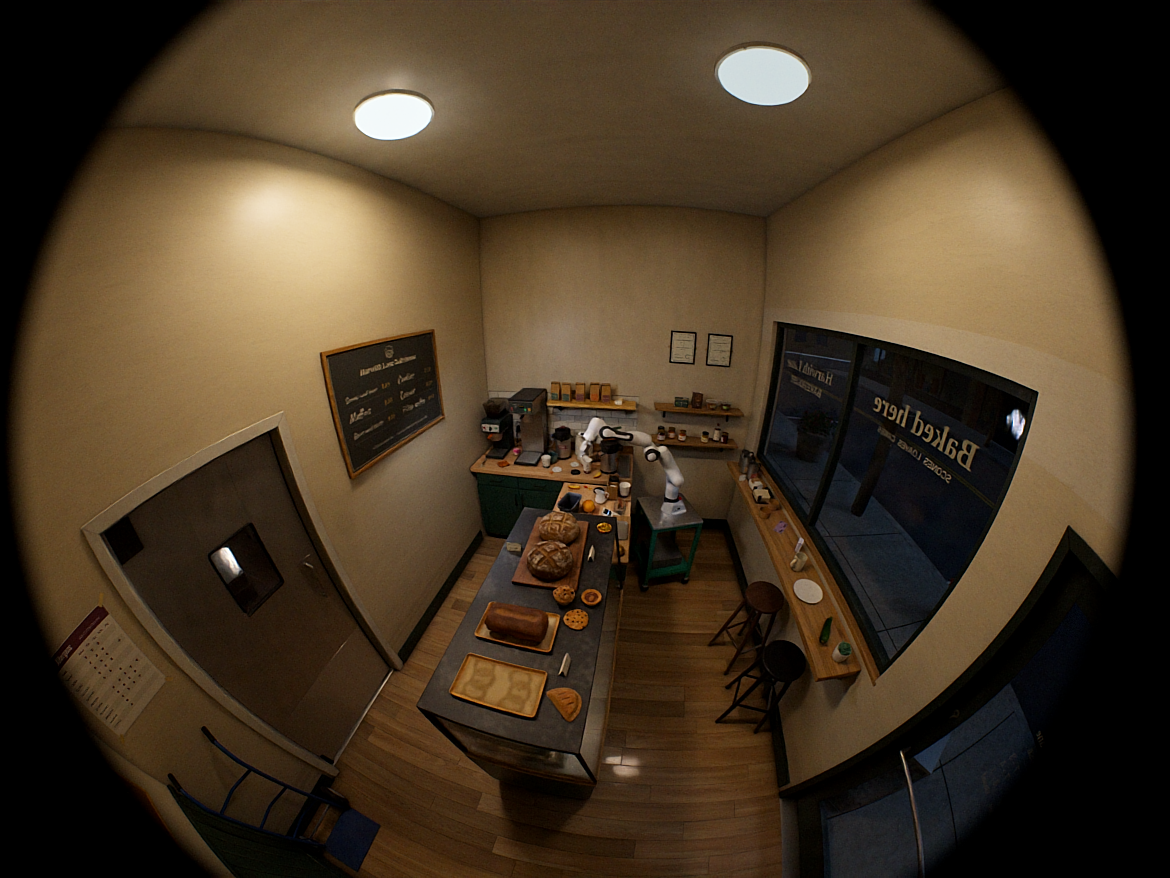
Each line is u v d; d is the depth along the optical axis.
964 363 0.575
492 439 3.253
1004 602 0.270
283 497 1.188
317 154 0.908
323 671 1.252
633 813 1.010
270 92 0.355
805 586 1.399
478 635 0.932
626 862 0.708
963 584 0.470
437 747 1.369
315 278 1.187
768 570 2.162
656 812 0.997
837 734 0.789
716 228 2.362
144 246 0.300
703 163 1.447
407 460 2.145
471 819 0.943
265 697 0.810
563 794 1.073
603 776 1.260
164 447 0.548
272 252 0.899
